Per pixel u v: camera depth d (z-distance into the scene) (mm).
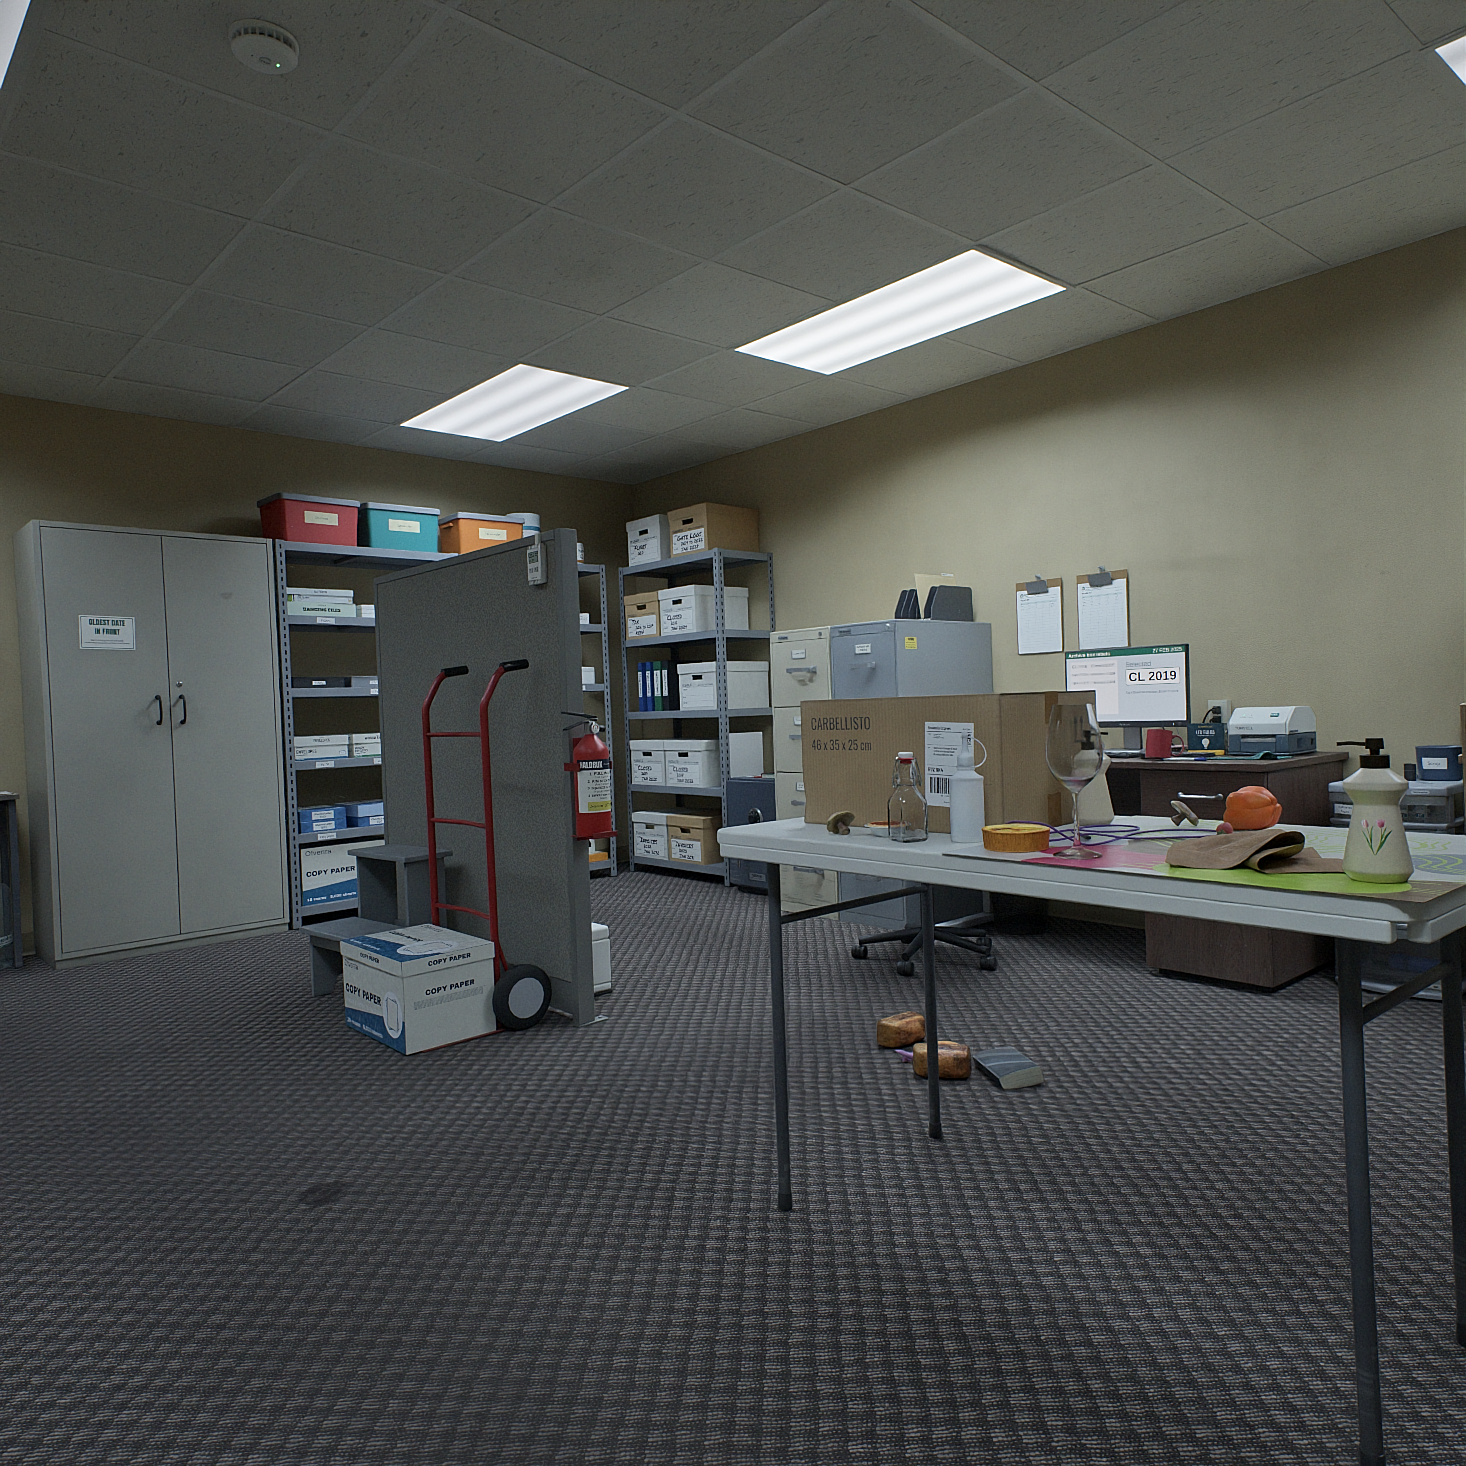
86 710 4476
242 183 2932
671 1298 1789
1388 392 3685
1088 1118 2476
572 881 3305
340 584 5645
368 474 5751
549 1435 1473
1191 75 2587
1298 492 3904
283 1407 1561
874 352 4466
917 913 4529
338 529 5260
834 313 4004
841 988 3643
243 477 5333
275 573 4999
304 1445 1480
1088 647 4533
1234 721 3795
